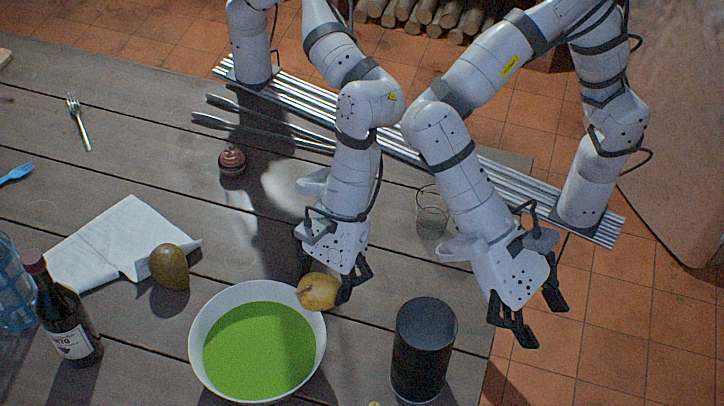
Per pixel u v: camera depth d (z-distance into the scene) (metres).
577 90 2.985
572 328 2.294
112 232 1.528
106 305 1.423
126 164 1.650
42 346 1.364
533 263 1.040
